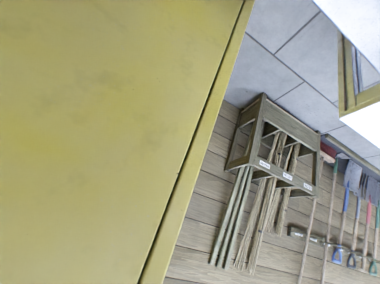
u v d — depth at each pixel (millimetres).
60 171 132
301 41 1076
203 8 250
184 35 221
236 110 1727
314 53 1118
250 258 1351
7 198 116
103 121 154
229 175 1503
